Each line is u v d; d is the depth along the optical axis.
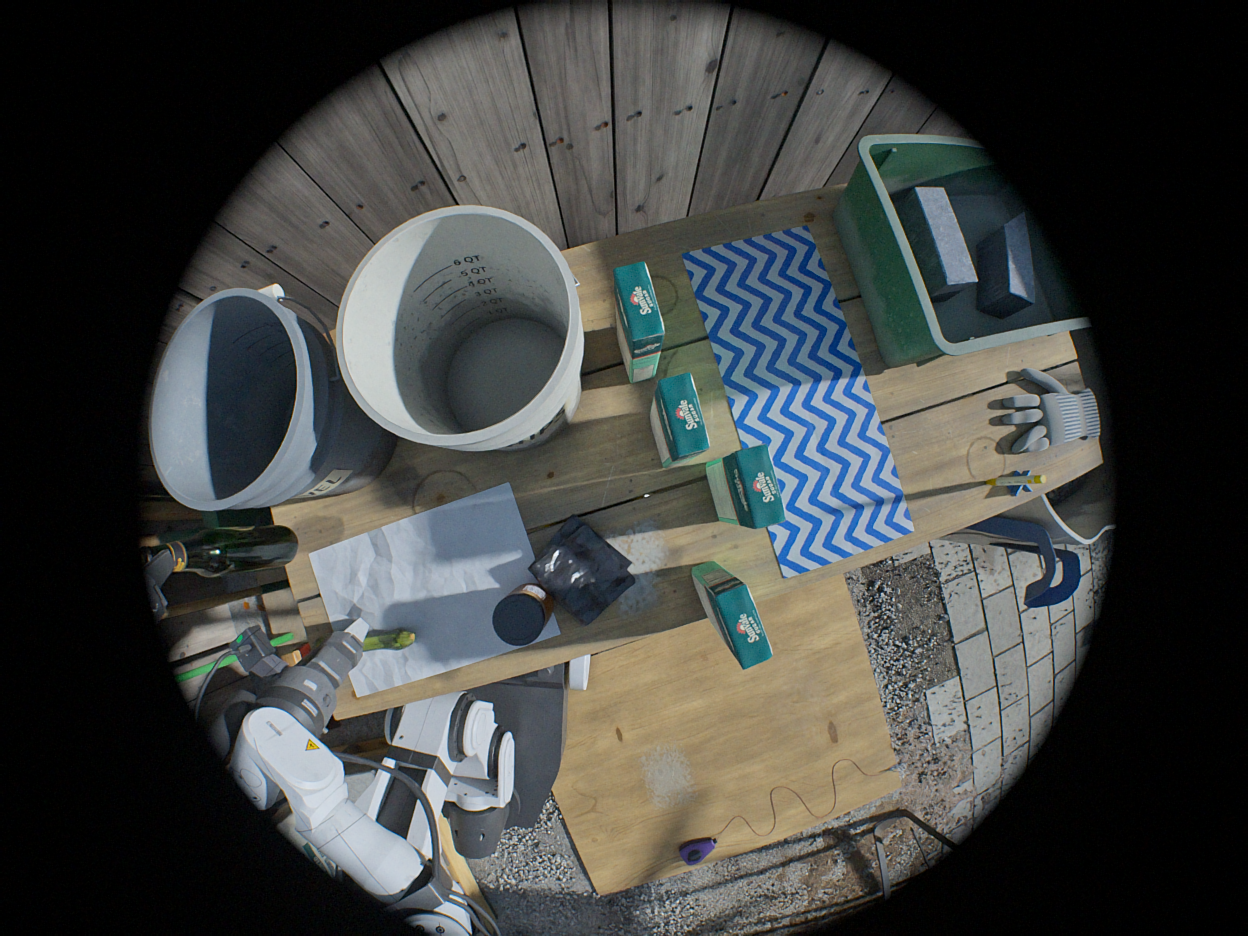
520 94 0.423
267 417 0.601
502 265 0.502
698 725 1.404
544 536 0.637
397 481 0.639
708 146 0.592
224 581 1.426
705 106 0.512
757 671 1.411
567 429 0.643
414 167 0.475
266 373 0.566
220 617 1.315
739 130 0.571
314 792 0.347
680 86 0.469
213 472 0.478
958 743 1.410
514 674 0.628
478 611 0.631
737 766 1.398
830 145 0.642
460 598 0.632
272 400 0.602
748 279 0.651
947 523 0.639
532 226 0.410
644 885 1.380
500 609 0.549
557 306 0.531
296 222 0.481
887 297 0.582
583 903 1.381
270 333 0.507
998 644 1.422
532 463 0.641
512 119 0.454
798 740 1.402
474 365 0.641
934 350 0.528
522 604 0.550
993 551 1.436
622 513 0.638
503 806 1.078
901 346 0.585
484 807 1.069
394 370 0.495
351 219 0.524
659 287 0.652
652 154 0.580
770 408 0.644
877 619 1.421
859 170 0.539
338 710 0.625
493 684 1.239
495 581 0.633
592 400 0.645
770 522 0.464
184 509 1.163
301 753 0.369
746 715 1.405
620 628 0.632
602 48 0.390
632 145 0.552
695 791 1.394
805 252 0.654
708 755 1.399
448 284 0.518
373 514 0.637
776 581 0.635
